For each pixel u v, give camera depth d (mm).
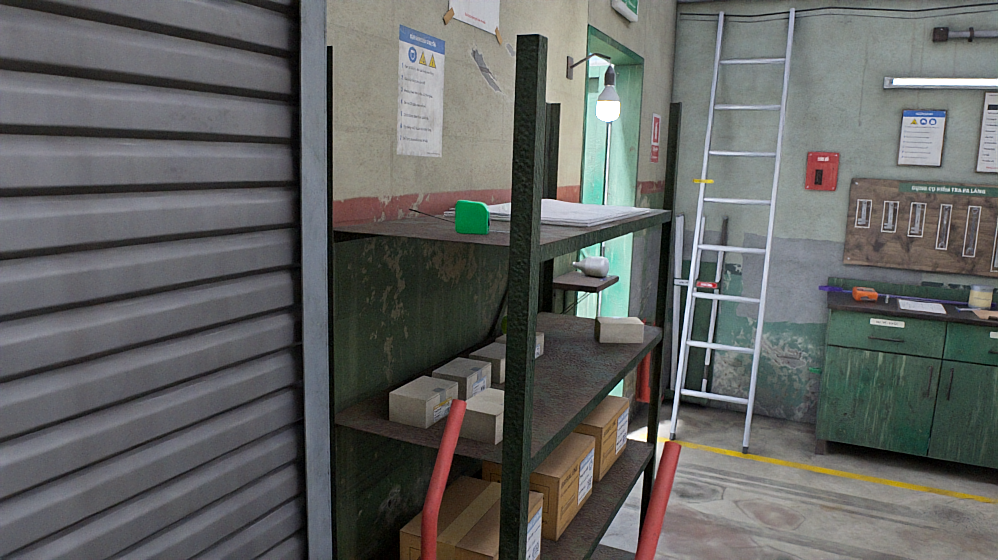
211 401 1090
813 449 3783
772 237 3781
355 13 1409
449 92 1790
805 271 4072
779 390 4228
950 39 3585
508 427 1218
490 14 1948
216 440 1106
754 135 4095
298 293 1254
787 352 4178
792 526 2949
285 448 1261
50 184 820
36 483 836
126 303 949
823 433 3657
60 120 823
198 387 1074
